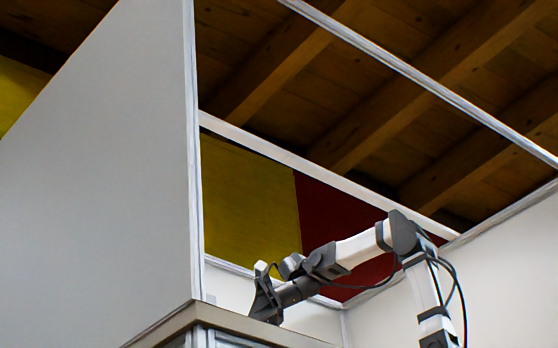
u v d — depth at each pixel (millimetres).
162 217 1372
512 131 2215
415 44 3541
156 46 1595
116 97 1673
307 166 2338
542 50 3568
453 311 2599
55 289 1628
